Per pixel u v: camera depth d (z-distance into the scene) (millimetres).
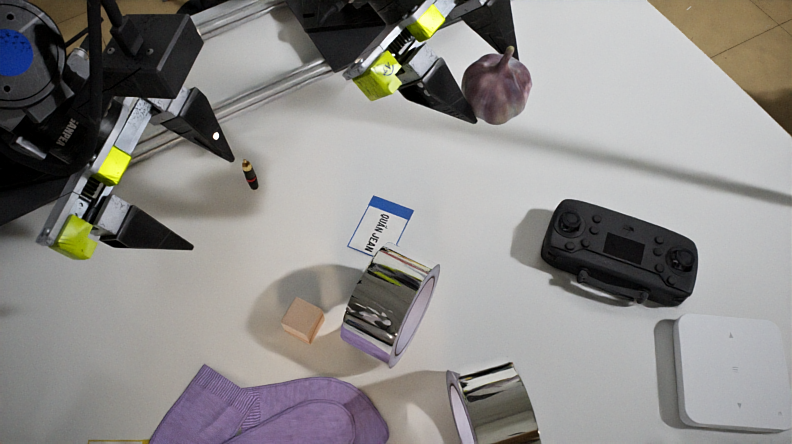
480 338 608
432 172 706
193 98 431
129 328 617
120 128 389
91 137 310
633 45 805
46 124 362
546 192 691
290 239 666
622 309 619
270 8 838
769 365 564
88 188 408
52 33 299
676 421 561
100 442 559
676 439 553
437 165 711
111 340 611
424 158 716
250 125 745
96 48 281
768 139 725
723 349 574
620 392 577
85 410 575
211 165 716
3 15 283
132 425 568
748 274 635
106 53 305
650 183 695
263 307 627
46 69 300
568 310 620
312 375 592
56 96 308
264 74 786
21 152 372
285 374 592
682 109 749
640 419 563
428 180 701
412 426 566
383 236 665
